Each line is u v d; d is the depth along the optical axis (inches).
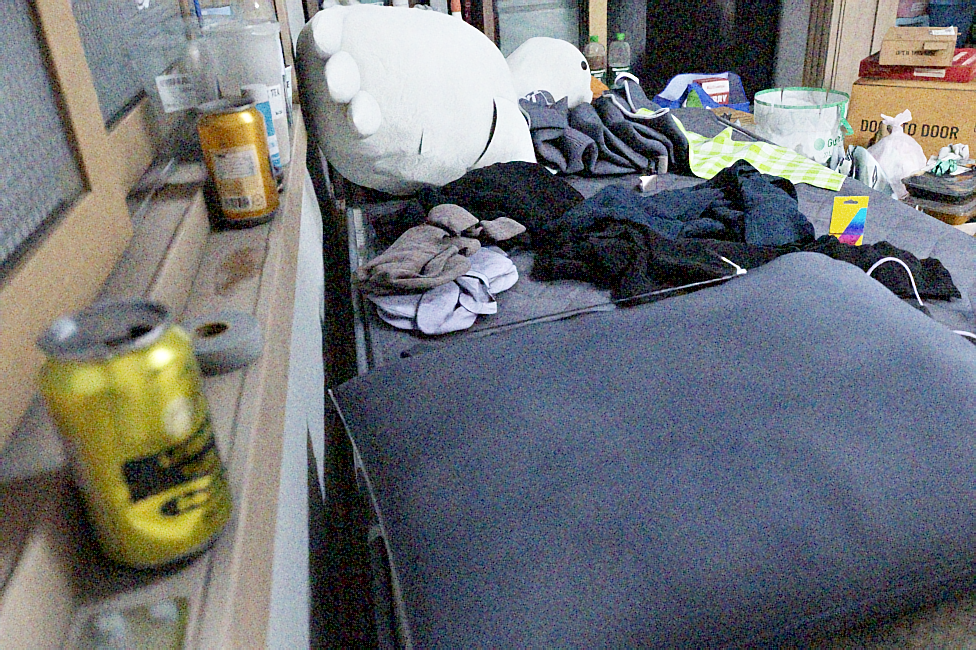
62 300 20.22
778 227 54.23
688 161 71.71
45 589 13.70
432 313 47.63
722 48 135.27
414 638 23.23
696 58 135.21
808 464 25.23
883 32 121.84
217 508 15.60
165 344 14.12
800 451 25.57
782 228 54.31
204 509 15.26
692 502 23.90
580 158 71.02
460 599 22.82
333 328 67.45
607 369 30.98
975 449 26.06
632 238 50.75
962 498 24.94
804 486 24.96
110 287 24.35
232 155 31.45
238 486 17.70
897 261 43.68
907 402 27.33
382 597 29.89
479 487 25.66
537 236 60.46
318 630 30.94
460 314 47.19
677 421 27.05
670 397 28.58
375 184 65.91
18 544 14.14
